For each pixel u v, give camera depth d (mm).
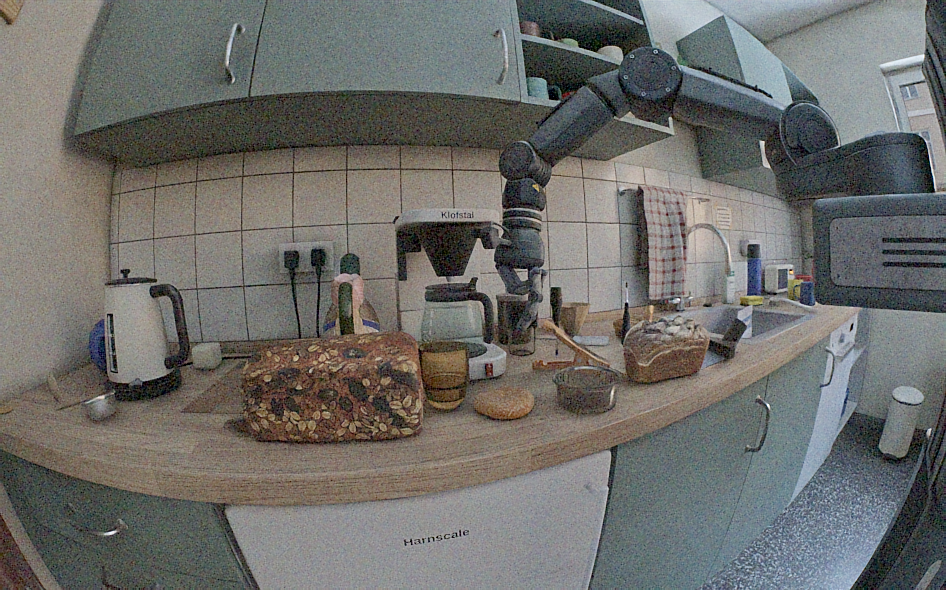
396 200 949
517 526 411
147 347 472
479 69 666
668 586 549
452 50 649
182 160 770
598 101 419
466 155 998
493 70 675
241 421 429
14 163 275
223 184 813
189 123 579
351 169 913
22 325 330
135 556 254
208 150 760
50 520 192
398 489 339
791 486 746
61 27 286
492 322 611
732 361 565
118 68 437
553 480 421
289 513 331
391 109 707
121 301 439
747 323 858
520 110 741
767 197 1483
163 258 768
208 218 805
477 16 660
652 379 524
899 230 99
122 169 712
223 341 829
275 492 302
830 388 797
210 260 812
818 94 1288
